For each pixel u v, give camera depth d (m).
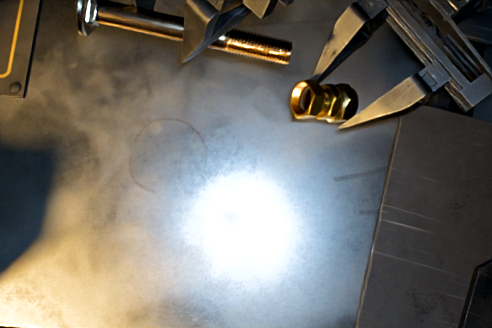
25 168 0.457
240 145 0.464
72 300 0.438
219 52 0.479
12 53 0.472
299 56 0.480
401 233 0.406
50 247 0.445
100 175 0.457
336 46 0.371
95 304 0.437
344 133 0.467
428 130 0.421
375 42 0.484
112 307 0.437
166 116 0.467
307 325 0.437
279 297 0.441
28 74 0.472
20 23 0.478
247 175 0.459
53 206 0.451
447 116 0.424
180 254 0.446
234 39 0.331
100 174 0.457
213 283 0.442
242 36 0.331
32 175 0.456
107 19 0.324
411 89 0.346
